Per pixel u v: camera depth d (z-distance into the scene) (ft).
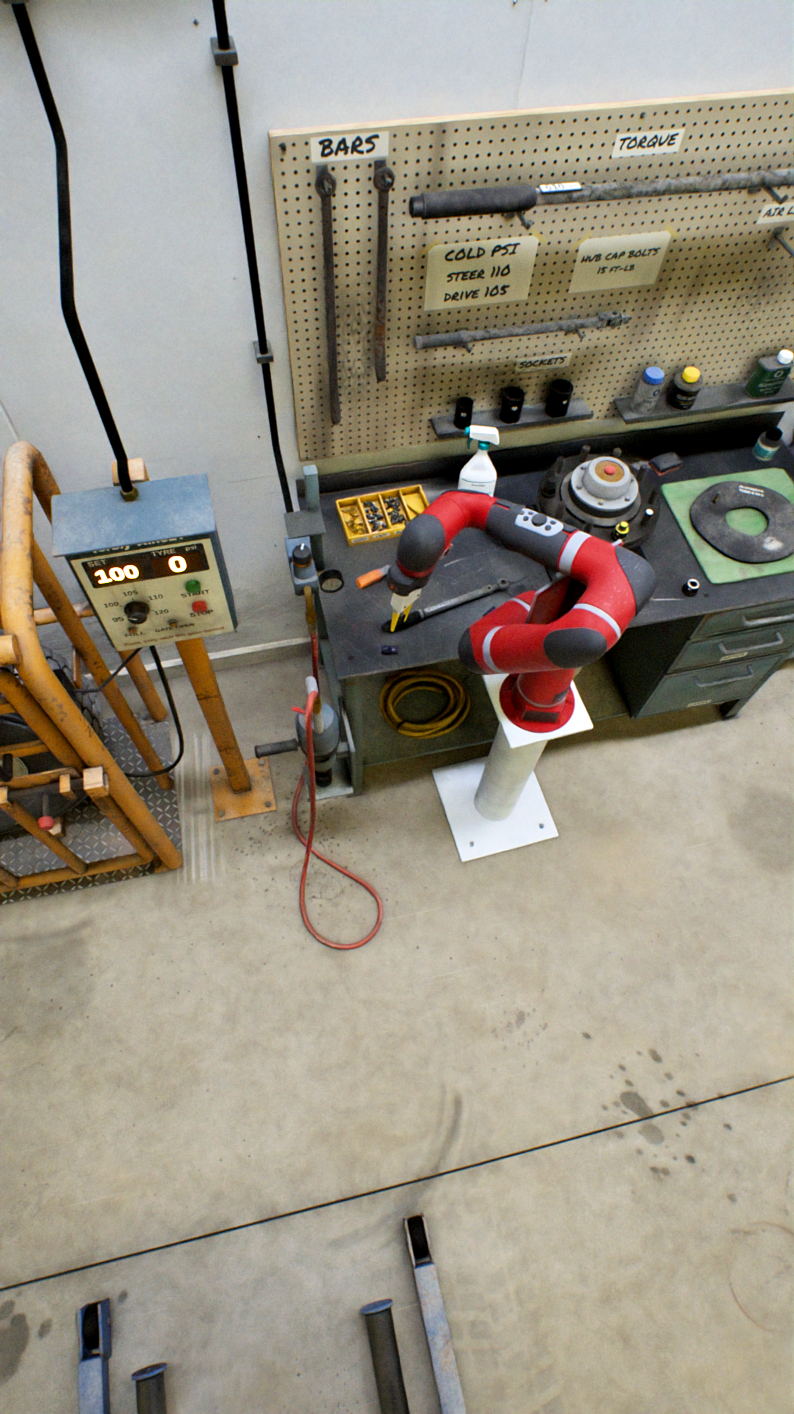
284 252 5.406
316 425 6.832
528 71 4.823
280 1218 7.145
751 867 8.900
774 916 8.630
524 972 8.279
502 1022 8.030
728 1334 6.804
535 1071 7.810
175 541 4.693
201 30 4.285
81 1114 7.514
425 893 8.667
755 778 9.446
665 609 6.998
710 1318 6.857
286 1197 7.228
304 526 6.302
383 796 9.213
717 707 9.892
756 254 6.269
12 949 8.248
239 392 6.448
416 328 6.188
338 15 4.363
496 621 5.781
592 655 4.611
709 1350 6.747
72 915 8.441
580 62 4.842
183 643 6.295
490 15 4.522
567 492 6.817
